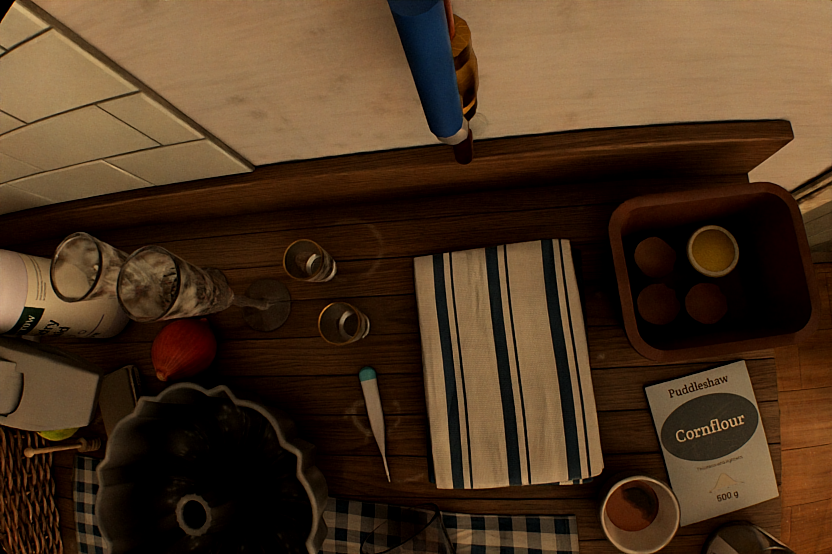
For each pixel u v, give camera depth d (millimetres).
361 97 329
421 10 122
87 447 503
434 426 392
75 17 214
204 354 467
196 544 469
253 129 368
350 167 421
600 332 444
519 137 397
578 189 469
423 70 149
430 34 131
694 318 418
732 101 335
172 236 551
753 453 396
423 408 464
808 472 1120
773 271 379
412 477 455
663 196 371
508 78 310
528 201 477
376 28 254
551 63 292
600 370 439
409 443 461
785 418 1158
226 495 411
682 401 417
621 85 318
